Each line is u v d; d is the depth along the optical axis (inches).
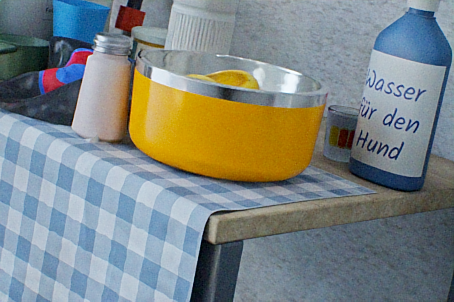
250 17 61.78
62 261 42.29
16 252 44.41
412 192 45.00
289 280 60.62
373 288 56.58
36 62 52.55
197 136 40.18
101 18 54.55
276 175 41.33
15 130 44.27
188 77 39.87
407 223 54.90
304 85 45.25
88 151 41.73
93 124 43.32
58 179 42.26
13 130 44.35
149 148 41.48
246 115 39.84
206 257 37.58
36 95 48.58
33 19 55.76
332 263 58.41
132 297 39.47
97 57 43.21
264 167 40.79
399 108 44.13
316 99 41.40
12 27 54.99
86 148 42.07
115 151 42.71
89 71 43.27
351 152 46.26
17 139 44.10
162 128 40.82
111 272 40.32
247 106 39.74
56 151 42.39
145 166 41.28
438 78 43.69
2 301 45.21
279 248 61.03
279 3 60.21
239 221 37.30
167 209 38.01
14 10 54.79
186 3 50.92
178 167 41.10
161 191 38.49
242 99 39.64
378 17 55.57
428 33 43.64
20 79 48.72
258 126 40.09
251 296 62.72
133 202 39.25
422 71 43.51
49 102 45.76
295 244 60.19
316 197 41.42
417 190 45.49
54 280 42.69
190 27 50.98
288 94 40.16
